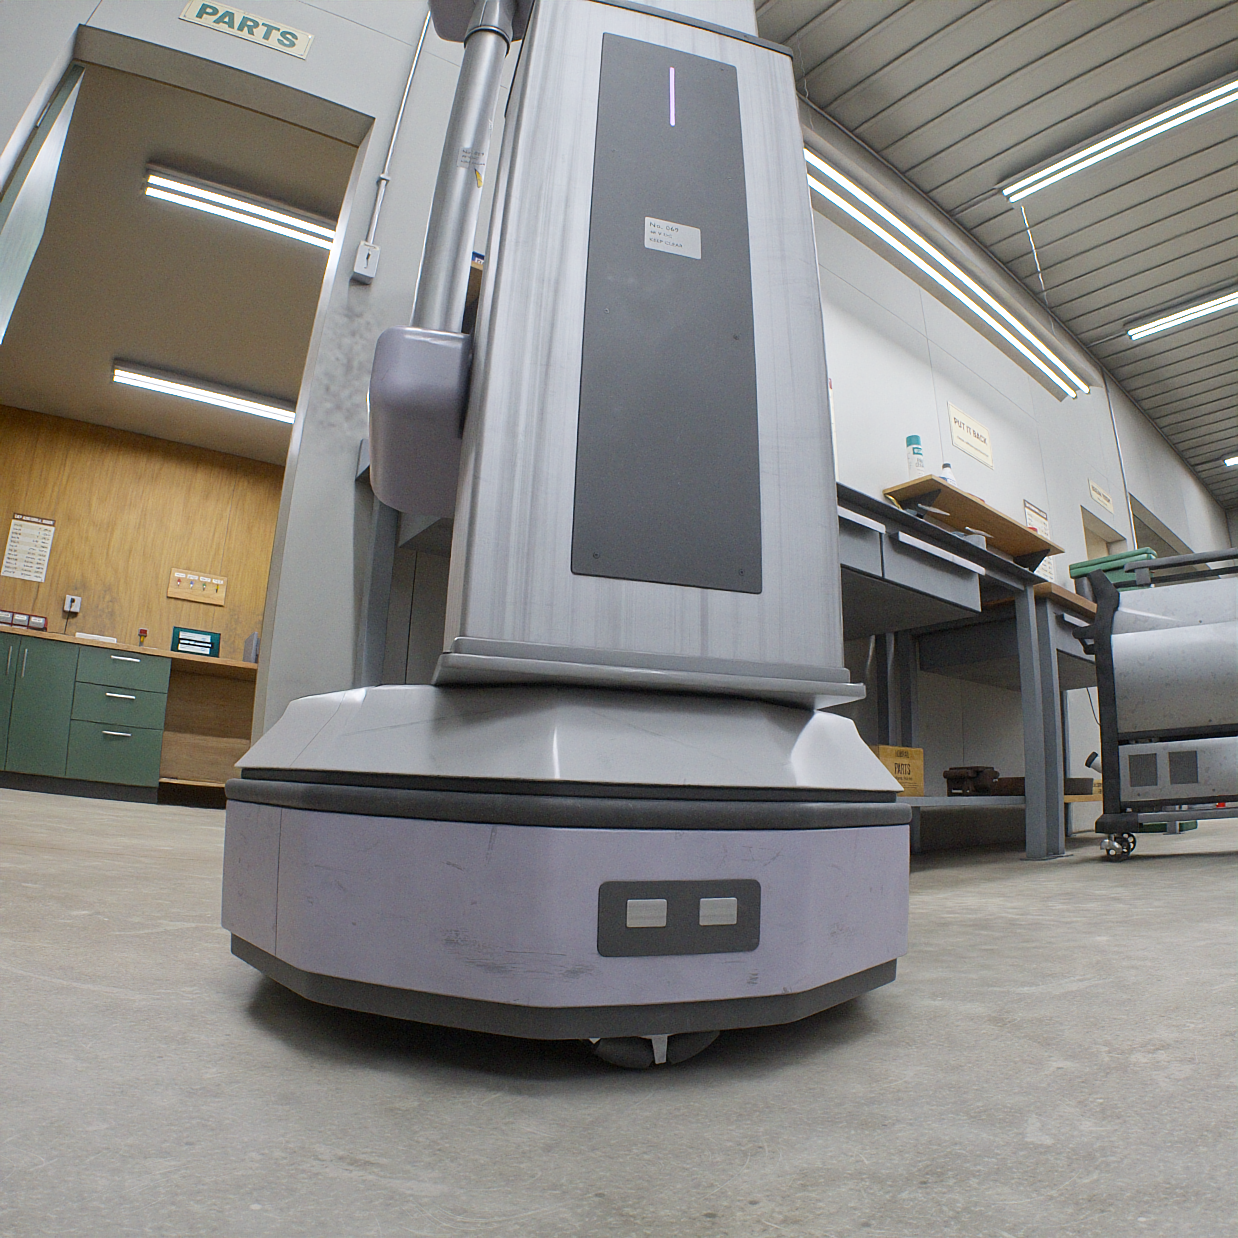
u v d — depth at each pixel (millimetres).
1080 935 882
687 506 532
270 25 1784
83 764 3927
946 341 3768
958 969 748
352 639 1750
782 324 591
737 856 460
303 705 597
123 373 3951
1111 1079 384
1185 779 1894
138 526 4831
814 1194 290
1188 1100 329
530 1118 378
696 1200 289
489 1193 288
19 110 1352
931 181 3917
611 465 522
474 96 793
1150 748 1940
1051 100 3173
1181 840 2632
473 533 490
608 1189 299
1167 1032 453
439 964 431
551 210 555
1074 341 5197
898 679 2981
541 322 532
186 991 546
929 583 2000
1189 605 1942
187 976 592
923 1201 273
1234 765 1779
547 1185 300
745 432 557
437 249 741
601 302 547
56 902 813
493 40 821
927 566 2008
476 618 479
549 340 531
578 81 592
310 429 1756
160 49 1599
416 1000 437
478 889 435
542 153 564
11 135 1343
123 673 4147
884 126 3559
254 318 3670
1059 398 3808
